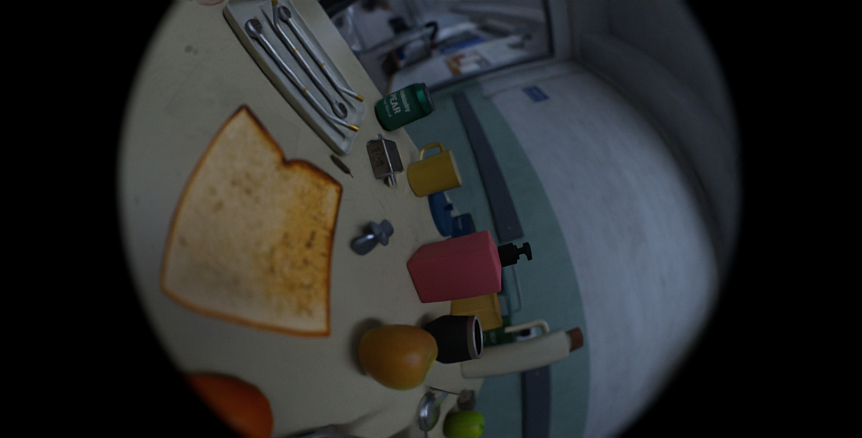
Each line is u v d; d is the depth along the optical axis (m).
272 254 0.075
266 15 0.085
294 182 0.108
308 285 0.090
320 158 0.163
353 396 0.077
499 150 1.130
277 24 0.096
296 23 0.132
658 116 0.591
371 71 2.216
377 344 0.101
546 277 0.650
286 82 0.125
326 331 0.086
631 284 0.406
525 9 2.246
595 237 0.624
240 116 0.069
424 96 0.288
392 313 0.185
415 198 0.380
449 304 0.365
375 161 0.252
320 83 0.166
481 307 0.330
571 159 0.882
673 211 0.380
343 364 0.093
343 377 0.084
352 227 0.181
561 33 1.154
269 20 0.091
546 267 0.674
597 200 0.701
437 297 0.248
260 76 0.098
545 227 0.773
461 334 0.185
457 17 4.407
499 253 0.247
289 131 0.130
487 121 1.317
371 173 0.249
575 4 0.836
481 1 3.911
